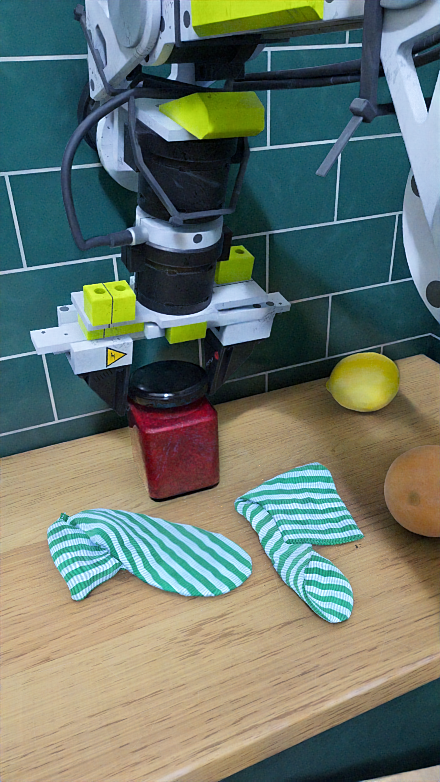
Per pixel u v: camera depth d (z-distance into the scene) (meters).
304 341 0.637
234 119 0.312
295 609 0.390
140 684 0.348
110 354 0.415
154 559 0.425
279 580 0.412
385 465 0.521
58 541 0.423
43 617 0.393
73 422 0.572
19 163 0.453
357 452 0.540
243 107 0.313
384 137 0.564
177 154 0.337
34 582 0.419
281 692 0.340
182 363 0.490
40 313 0.511
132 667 0.358
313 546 0.439
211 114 0.305
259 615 0.387
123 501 0.492
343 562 0.424
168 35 0.286
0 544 0.454
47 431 0.565
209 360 0.491
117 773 0.305
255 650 0.365
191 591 0.400
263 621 0.383
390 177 0.587
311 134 0.534
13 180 0.457
